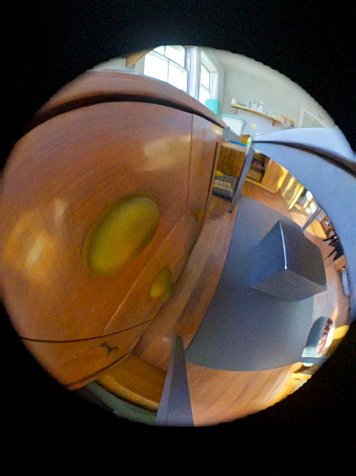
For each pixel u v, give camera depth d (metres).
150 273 0.191
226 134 0.657
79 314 0.056
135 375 0.169
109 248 0.064
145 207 0.087
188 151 0.133
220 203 1.132
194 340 0.283
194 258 0.745
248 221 0.651
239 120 0.712
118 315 0.126
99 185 0.053
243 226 0.622
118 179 0.065
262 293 0.377
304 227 0.621
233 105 0.739
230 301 0.373
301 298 0.259
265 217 0.691
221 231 0.893
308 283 0.187
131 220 0.074
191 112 0.089
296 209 1.289
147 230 0.086
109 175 0.056
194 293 0.603
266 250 0.381
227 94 0.632
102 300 0.088
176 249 0.293
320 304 0.324
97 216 0.061
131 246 0.075
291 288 0.257
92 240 0.061
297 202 1.490
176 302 0.569
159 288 0.225
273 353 0.169
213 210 1.053
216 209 1.065
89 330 0.067
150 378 0.184
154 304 0.313
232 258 0.493
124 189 0.075
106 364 0.109
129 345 0.248
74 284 0.052
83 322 0.059
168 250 0.236
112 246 0.065
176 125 0.081
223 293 0.396
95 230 0.062
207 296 0.591
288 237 0.285
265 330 0.265
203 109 0.086
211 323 0.324
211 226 0.923
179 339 0.389
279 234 0.311
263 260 0.376
